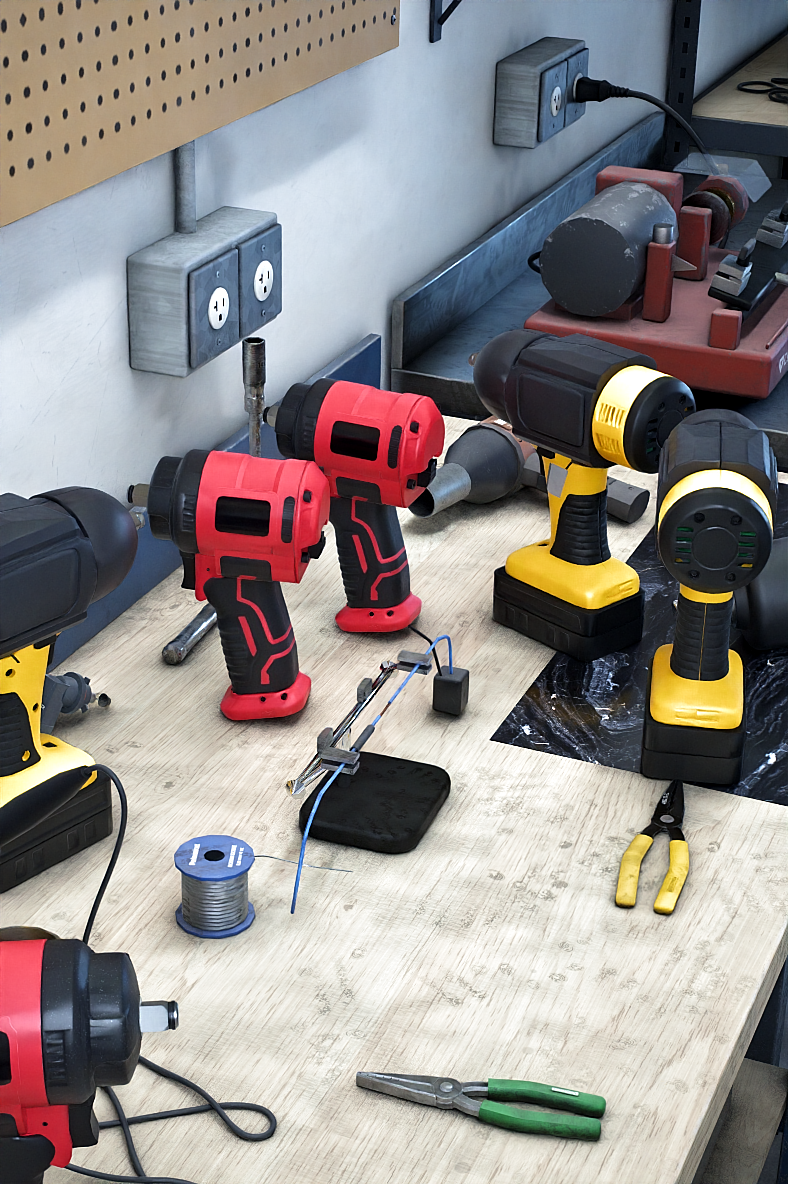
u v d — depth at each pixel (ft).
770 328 7.569
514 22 8.334
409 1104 4.070
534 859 4.865
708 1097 4.110
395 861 4.844
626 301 7.626
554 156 9.136
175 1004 3.359
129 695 5.537
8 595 4.406
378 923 4.618
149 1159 3.912
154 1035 4.246
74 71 5.083
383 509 5.737
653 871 4.830
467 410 7.645
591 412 5.442
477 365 5.756
